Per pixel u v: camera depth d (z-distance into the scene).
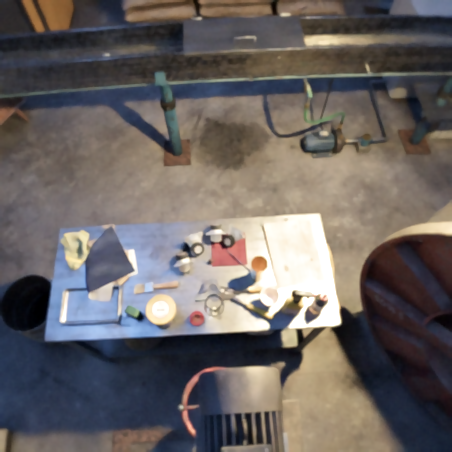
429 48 2.127
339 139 2.909
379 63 2.218
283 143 3.125
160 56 2.101
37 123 3.272
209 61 2.153
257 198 2.891
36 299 2.412
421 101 2.679
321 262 1.735
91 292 1.675
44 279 2.205
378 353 2.368
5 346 2.413
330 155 3.048
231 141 3.141
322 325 1.613
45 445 2.151
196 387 2.296
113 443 2.156
